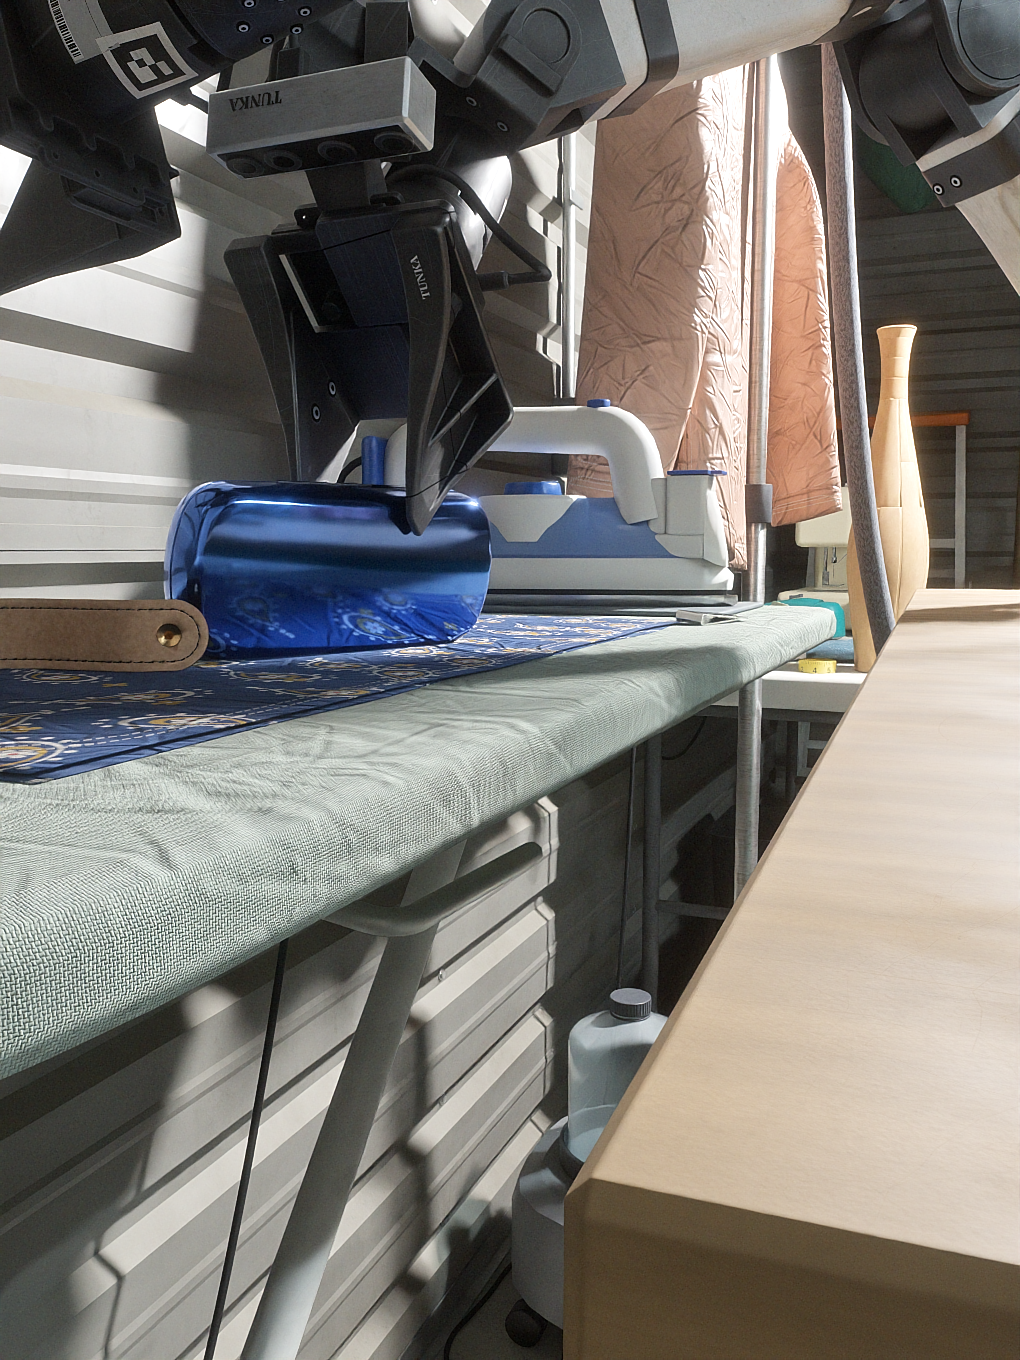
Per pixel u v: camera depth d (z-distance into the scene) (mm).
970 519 2926
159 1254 841
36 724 280
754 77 1146
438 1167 1281
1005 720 220
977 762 177
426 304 450
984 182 633
